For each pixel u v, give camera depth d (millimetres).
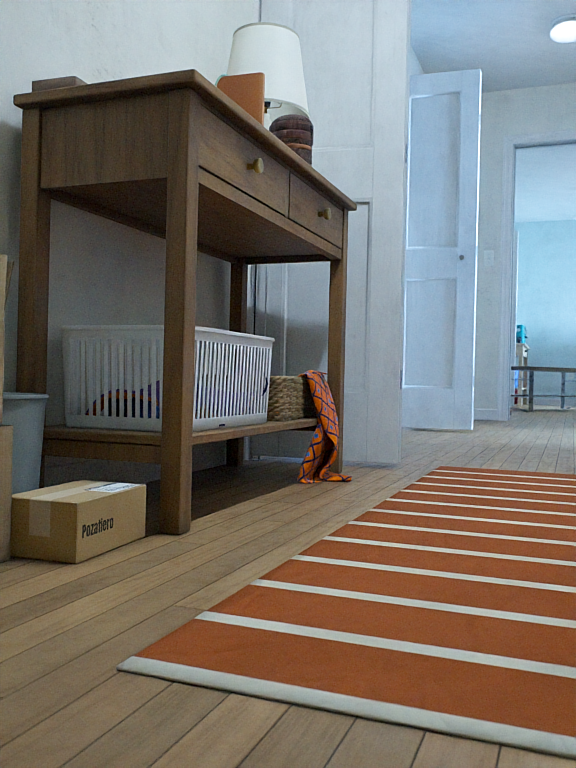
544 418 5845
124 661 694
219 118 1386
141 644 750
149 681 661
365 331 2332
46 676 666
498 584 990
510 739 560
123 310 1772
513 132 5370
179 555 1126
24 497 1087
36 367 1386
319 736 567
